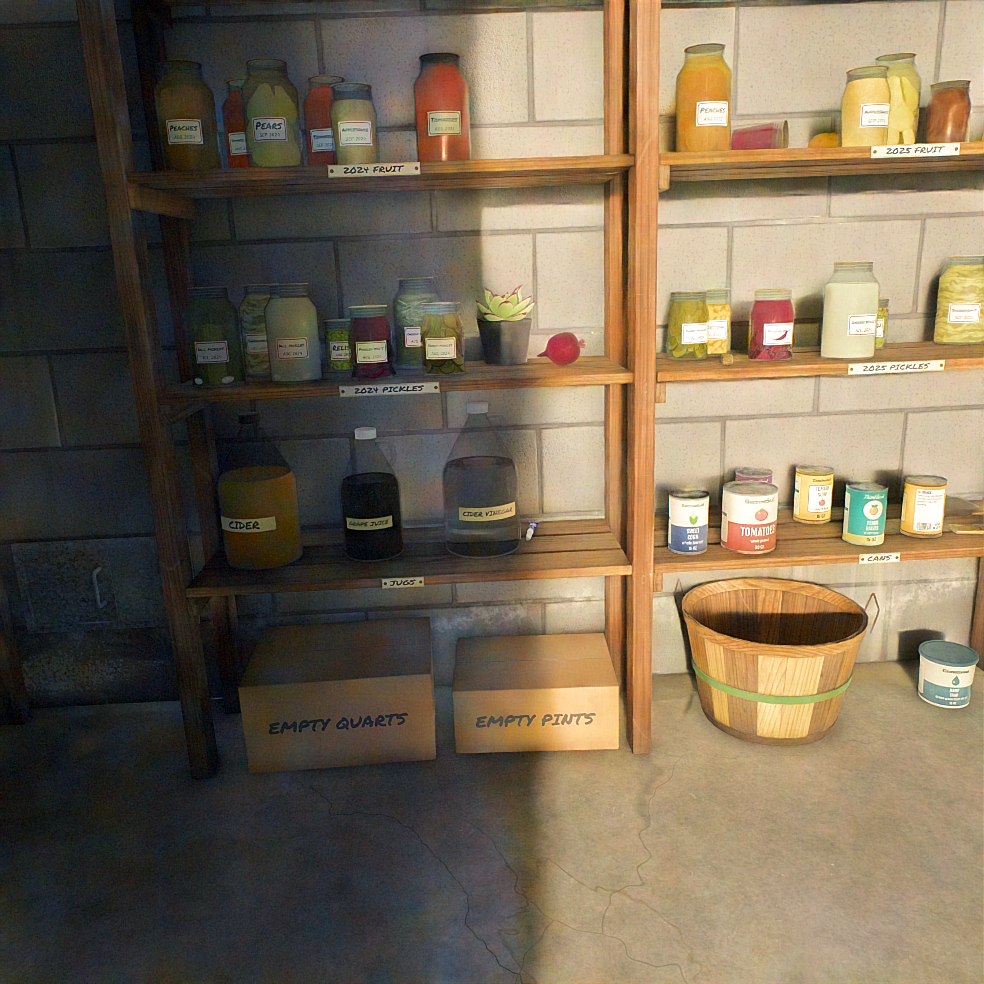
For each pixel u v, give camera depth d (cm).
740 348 179.5
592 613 194.0
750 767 161.4
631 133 140.8
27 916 130.6
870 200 172.8
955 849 137.2
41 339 172.9
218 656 184.8
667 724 177.5
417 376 154.0
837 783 155.5
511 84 164.1
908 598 196.5
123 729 184.0
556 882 133.4
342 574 158.1
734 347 179.4
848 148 139.3
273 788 160.7
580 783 158.5
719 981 114.0
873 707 180.9
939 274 177.2
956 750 164.2
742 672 163.3
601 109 165.9
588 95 165.2
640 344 146.1
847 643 159.5
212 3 155.7
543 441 182.9
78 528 183.4
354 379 153.3
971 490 190.1
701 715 180.4
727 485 165.4
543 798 154.5
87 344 173.5
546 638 188.0
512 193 169.4
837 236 174.3
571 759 166.3
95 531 183.7
